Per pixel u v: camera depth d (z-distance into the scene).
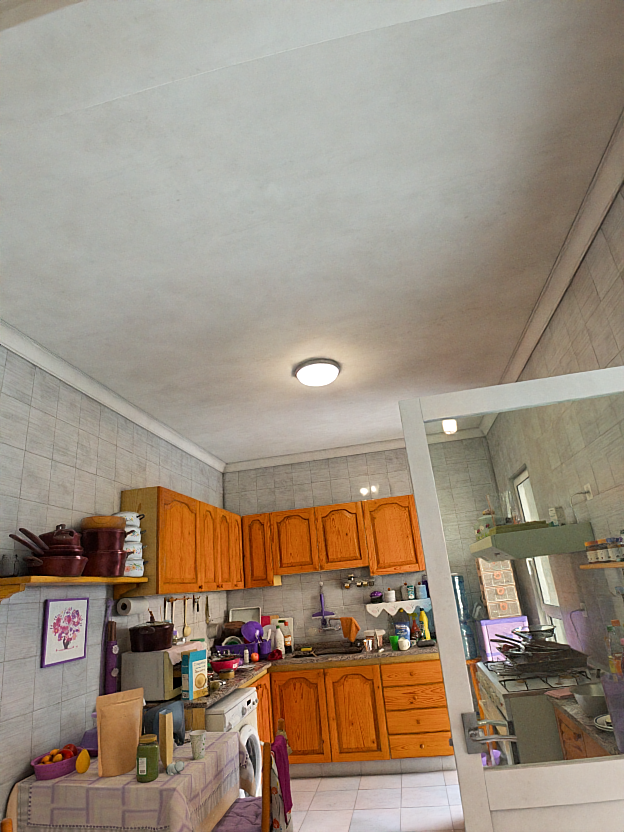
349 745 3.530
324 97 1.339
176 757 2.118
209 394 3.299
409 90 1.340
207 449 4.532
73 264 1.903
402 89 1.335
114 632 2.727
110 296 2.134
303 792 3.296
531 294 2.457
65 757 1.977
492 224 1.921
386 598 4.257
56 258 1.858
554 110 1.432
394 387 3.503
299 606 4.512
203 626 4.038
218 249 1.916
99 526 2.511
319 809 3.007
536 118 1.457
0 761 1.858
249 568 4.432
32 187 1.521
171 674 2.713
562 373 2.515
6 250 1.780
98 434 2.978
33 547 2.076
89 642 2.564
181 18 0.872
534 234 2.001
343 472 4.871
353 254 2.029
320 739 3.588
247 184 1.617
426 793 3.075
